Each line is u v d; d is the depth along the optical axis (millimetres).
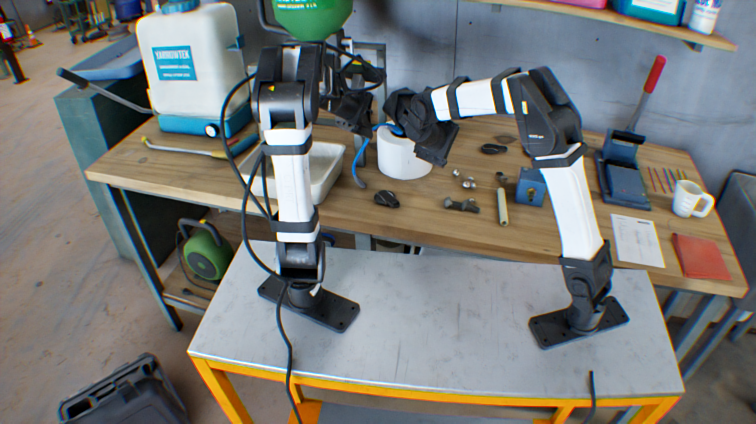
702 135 1266
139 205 1984
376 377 699
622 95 1297
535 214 1067
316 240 747
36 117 4041
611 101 1324
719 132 1234
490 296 827
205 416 1555
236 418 902
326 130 1421
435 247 1097
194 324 1914
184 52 1224
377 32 1430
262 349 743
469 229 1029
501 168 1229
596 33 1205
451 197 1127
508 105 651
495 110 677
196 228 2448
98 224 2496
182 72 1274
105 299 2015
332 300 817
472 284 853
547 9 1044
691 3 1032
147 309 1975
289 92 617
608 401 660
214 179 1220
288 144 651
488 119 1466
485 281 857
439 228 1035
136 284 2103
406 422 1236
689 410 1449
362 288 852
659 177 1192
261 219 2090
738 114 1170
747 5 977
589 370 684
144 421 1163
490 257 1064
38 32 8637
